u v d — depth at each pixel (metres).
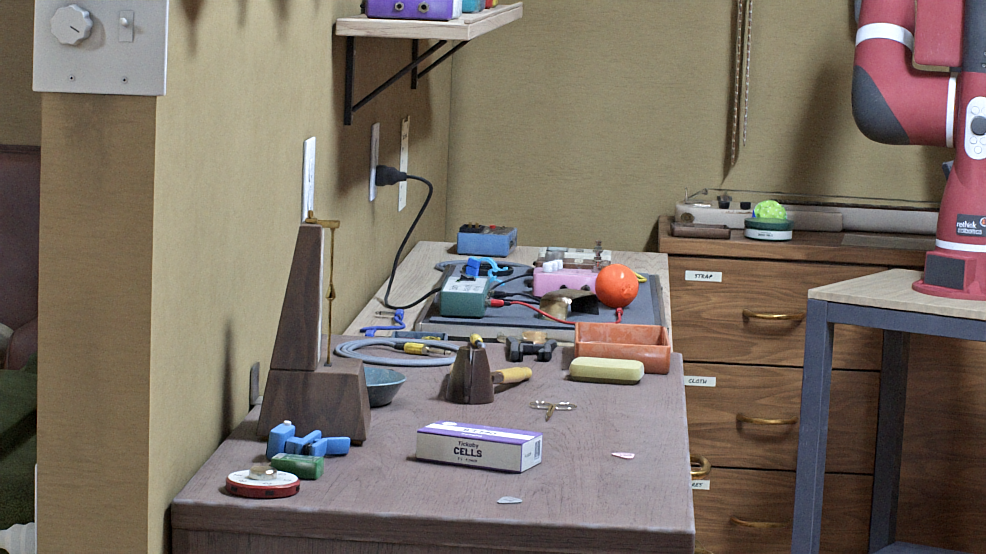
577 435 2.429
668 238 4.528
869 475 4.571
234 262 2.379
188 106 2.093
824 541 4.591
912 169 4.903
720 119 4.915
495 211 4.970
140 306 1.976
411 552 2.072
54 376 1.989
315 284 2.331
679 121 4.921
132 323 1.979
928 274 4.097
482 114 4.945
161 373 2.032
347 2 3.165
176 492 2.124
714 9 4.886
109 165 1.962
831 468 4.571
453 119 4.950
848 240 4.615
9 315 4.742
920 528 4.576
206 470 2.189
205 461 2.266
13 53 4.990
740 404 4.566
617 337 2.957
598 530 2.048
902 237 4.717
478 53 4.929
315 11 2.864
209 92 2.191
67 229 1.972
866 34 4.214
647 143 4.931
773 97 4.902
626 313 3.318
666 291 3.798
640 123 4.927
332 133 3.084
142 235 1.968
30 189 4.765
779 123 4.909
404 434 2.396
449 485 2.175
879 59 4.176
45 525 2.007
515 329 3.163
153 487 2.018
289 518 2.064
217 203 2.265
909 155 4.900
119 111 1.956
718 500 4.593
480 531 2.055
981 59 4.027
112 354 1.983
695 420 4.576
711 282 4.539
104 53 1.945
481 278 3.343
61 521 2.006
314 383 2.327
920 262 4.502
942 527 4.573
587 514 2.085
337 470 2.217
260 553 2.081
